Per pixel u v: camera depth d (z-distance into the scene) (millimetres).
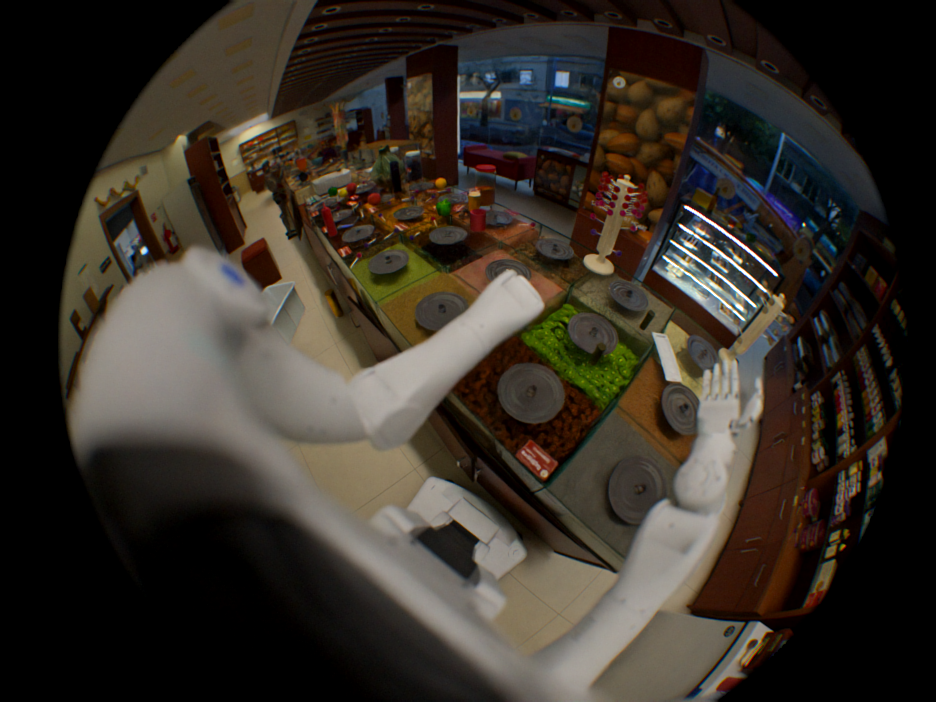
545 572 1013
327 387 230
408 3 628
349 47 1305
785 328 472
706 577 777
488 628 86
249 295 138
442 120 3059
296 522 64
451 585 149
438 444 1476
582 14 704
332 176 2015
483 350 410
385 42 1489
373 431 292
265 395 158
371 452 1414
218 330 98
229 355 125
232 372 80
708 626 314
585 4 585
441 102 2803
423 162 3793
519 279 521
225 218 2648
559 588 945
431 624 67
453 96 2821
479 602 175
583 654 123
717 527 171
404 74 4270
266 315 152
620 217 871
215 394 52
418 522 316
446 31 1377
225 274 120
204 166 1733
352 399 262
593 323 886
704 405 331
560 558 1060
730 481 1189
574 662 116
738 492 1116
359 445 1434
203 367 53
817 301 1278
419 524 307
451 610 84
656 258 1900
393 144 2869
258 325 145
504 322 426
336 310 2016
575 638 149
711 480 205
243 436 55
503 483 768
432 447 1462
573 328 857
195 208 1782
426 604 82
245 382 139
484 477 976
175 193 1327
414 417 340
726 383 326
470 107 4042
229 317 114
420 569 130
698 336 858
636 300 979
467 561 331
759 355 1956
